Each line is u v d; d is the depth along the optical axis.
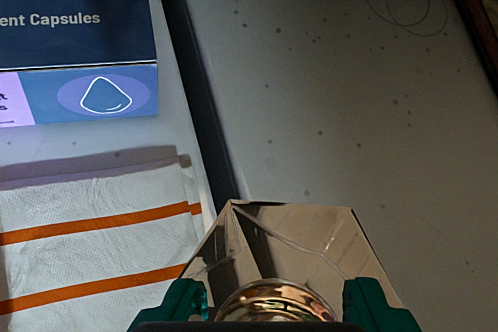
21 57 0.273
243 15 0.419
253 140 0.380
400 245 0.376
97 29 0.289
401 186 0.394
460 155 0.417
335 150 0.393
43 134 0.347
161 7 0.406
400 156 0.404
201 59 0.405
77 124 0.355
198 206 0.352
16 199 0.325
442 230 0.389
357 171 0.390
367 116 0.410
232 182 0.388
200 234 0.345
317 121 0.398
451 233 0.389
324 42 0.427
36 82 0.287
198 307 0.135
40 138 0.346
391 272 0.367
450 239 0.387
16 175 0.334
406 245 0.377
